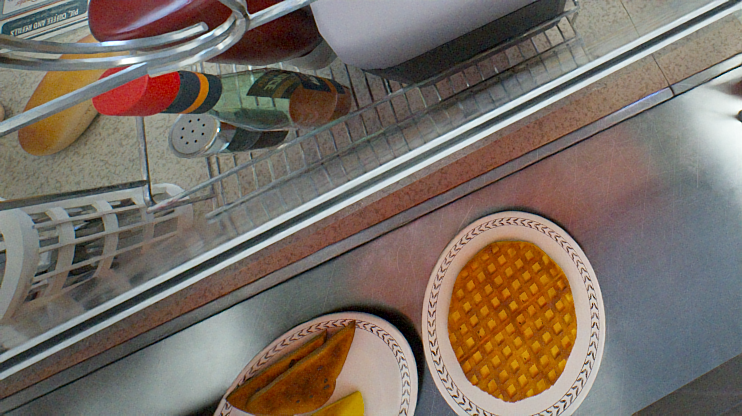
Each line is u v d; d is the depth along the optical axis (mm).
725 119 557
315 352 449
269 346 466
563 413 432
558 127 367
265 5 240
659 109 566
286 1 154
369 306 496
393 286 502
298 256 338
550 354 446
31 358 68
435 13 202
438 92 347
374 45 199
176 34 144
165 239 344
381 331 468
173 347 490
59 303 146
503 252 484
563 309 461
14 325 144
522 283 472
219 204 356
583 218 520
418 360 473
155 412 467
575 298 478
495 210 529
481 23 238
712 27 395
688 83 376
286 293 505
